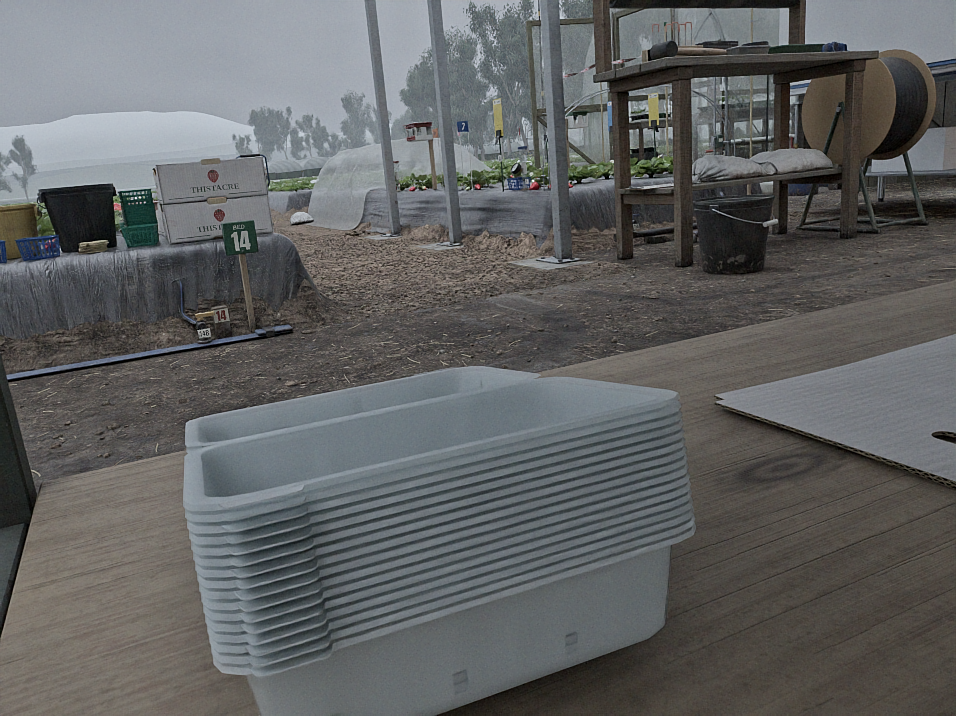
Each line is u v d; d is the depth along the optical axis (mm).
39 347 2183
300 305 2492
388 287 3061
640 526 281
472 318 2354
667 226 3919
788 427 527
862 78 3171
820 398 576
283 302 2480
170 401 1735
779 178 3145
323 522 238
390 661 254
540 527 265
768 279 2553
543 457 264
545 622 277
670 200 2963
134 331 2285
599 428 269
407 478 249
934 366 627
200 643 349
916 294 924
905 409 539
